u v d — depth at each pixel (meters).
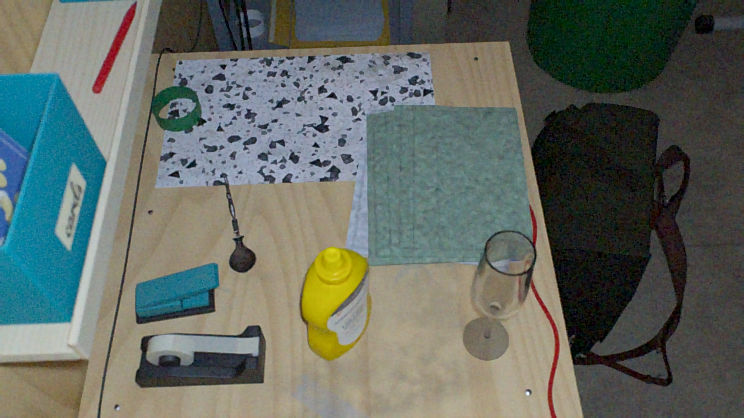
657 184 2.109
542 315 0.900
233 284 0.933
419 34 1.996
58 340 0.582
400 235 0.943
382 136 1.043
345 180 1.021
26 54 0.755
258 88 1.123
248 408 0.841
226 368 0.842
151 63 1.162
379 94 1.111
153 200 1.010
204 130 1.077
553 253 1.562
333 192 1.012
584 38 2.133
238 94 1.116
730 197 2.079
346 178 1.022
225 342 0.825
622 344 1.831
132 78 0.725
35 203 0.532
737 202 2.068
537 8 2.244
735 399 1.746
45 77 0.583
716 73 2.355
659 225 1.510
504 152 1.018
